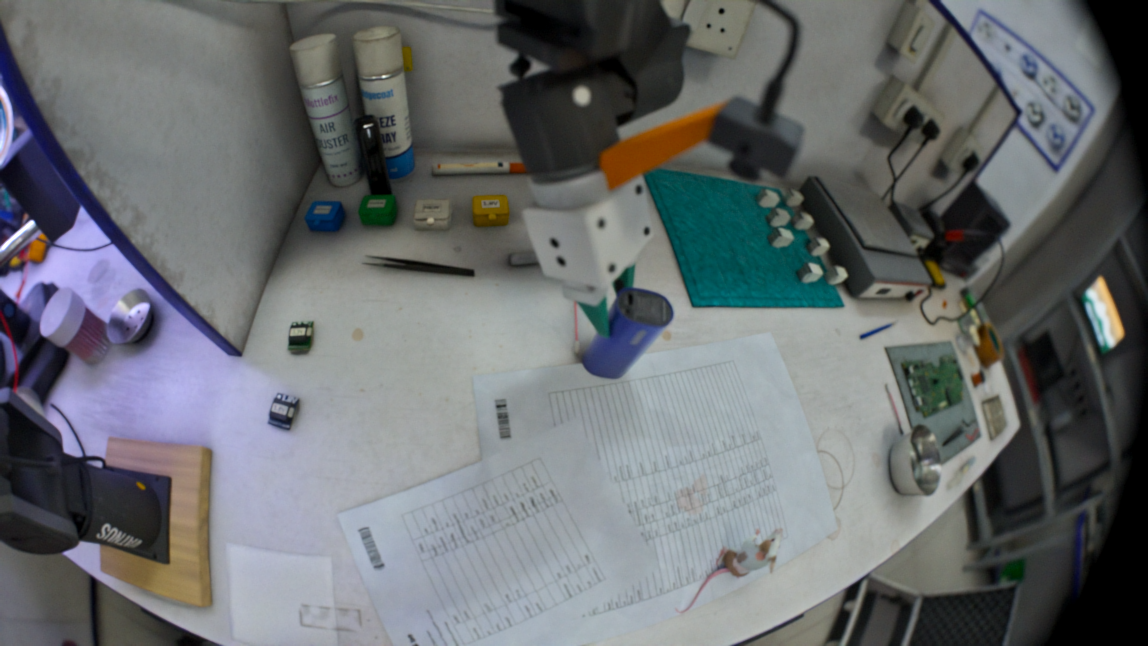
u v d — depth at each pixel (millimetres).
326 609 192
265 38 277
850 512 237
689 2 282
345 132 385
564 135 172
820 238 424
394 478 260
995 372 330
